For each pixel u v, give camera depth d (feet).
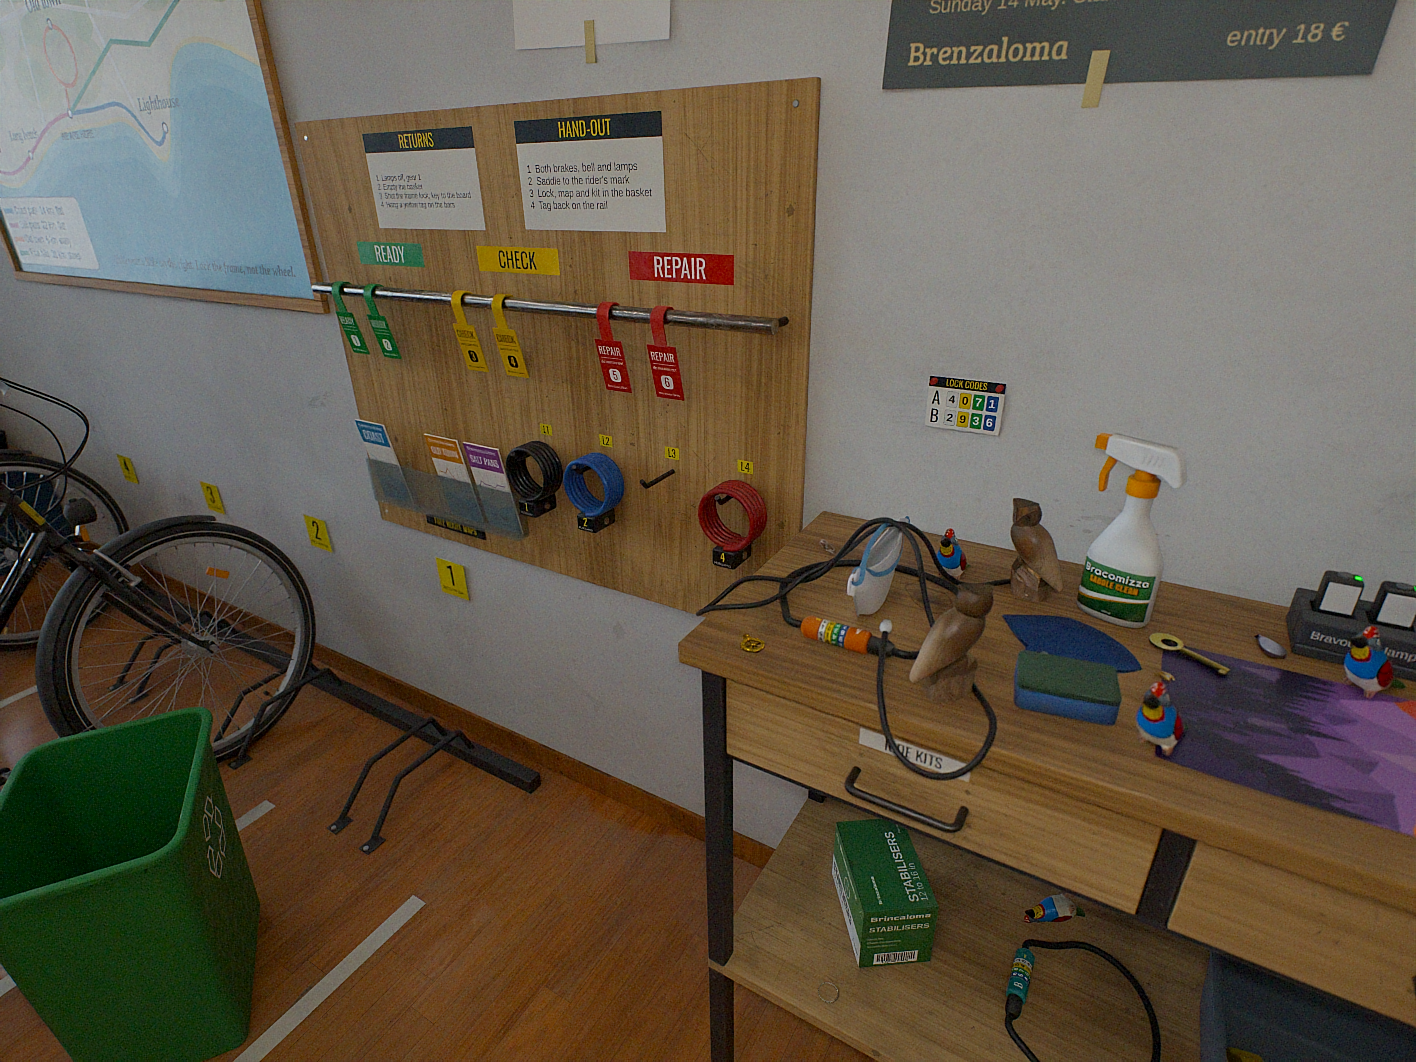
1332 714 2.484
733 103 3.511
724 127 3.575
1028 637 2.887
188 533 6.286
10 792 4.114
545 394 4.826
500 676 6.394
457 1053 4.395
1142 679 2.681
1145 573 2.860
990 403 3.452
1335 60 2.476
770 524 4.296
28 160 7.242
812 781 2.974
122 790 4.709
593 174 4.038
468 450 5.196
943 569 3.215
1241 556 3.171
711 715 3.104
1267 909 2.211
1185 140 2.760
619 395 4.515
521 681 6.261
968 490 3.675
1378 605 2.693
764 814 5.321
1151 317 3.019
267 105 5.210
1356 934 2.105
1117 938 3.825
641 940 5.020
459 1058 4.370
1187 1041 3.370
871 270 3.521
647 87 3.755
